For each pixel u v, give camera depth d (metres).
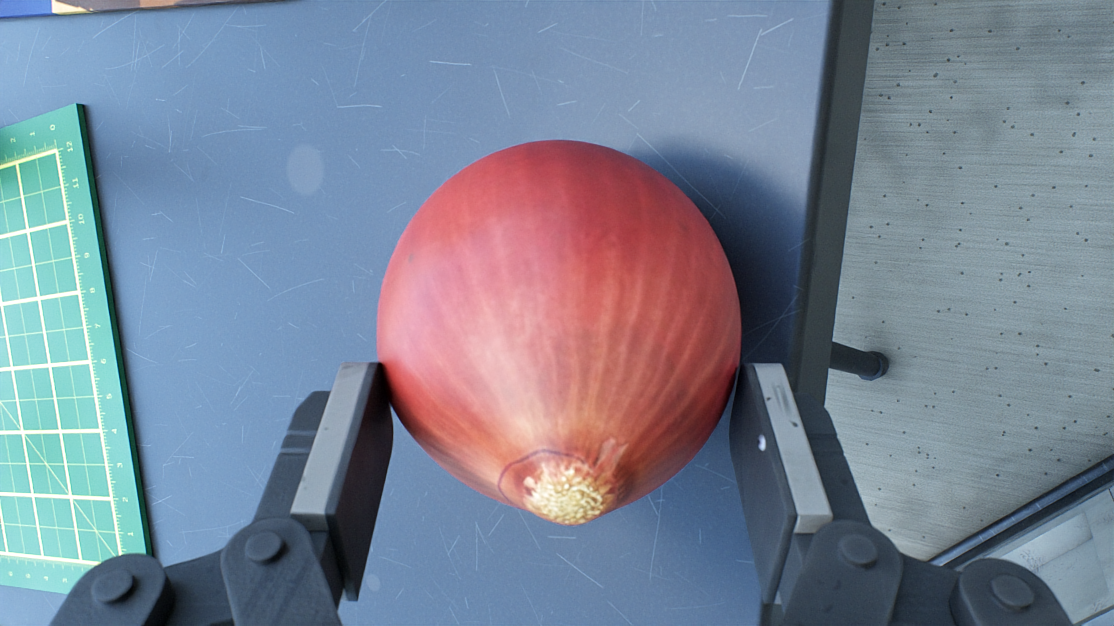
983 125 0.799
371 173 0.228
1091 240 0.768
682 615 0.198
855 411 0.887
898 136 0.836
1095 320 0.774
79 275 0.293
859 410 0.885
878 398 0.874
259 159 0.248
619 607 0.206
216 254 0.261
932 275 0.836
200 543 0.282
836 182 0.188
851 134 0.197
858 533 0.113
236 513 0.271
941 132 0.817
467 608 0.229
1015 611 0.105
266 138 0.245
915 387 0.856
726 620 0.193
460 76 0.210
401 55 0.218
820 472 0.130
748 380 0.143
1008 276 0.804
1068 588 0.666
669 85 0.184
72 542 0.314
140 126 0.272
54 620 0.104
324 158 0.235
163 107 0.265
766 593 0.130
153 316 0.280
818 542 0.114
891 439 0.873
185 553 0.286
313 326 0.245
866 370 0.808
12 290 0.314
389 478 0.237
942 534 0.860
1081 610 0.569
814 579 0.109
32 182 0.300
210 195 0.260
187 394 0.276
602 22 0.190
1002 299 0.809
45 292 0.304
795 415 0.135
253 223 0.252
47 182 0.295
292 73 0.237
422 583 0.236
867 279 0.866
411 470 0.233
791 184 0.174
